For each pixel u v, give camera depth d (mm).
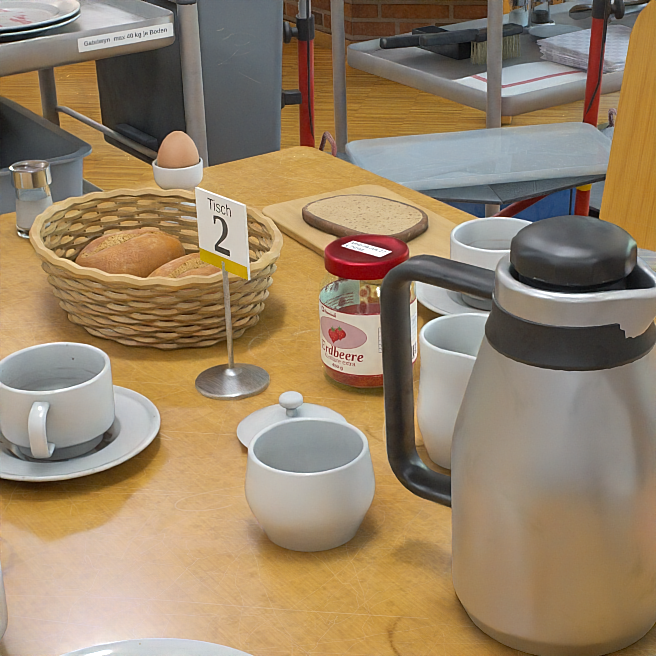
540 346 773
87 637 866
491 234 1303
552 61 2766
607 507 783
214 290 1190
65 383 1098
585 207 2524
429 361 1003
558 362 769
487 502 806
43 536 969
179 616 882
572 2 3146
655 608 834
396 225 1423
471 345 1052
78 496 1015
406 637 855
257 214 1307
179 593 904
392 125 4353
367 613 878
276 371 1184
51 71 2204
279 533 933
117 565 935
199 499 1006
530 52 2834
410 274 849
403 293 874
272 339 1240
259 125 1992
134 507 999
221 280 1180
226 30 1910
